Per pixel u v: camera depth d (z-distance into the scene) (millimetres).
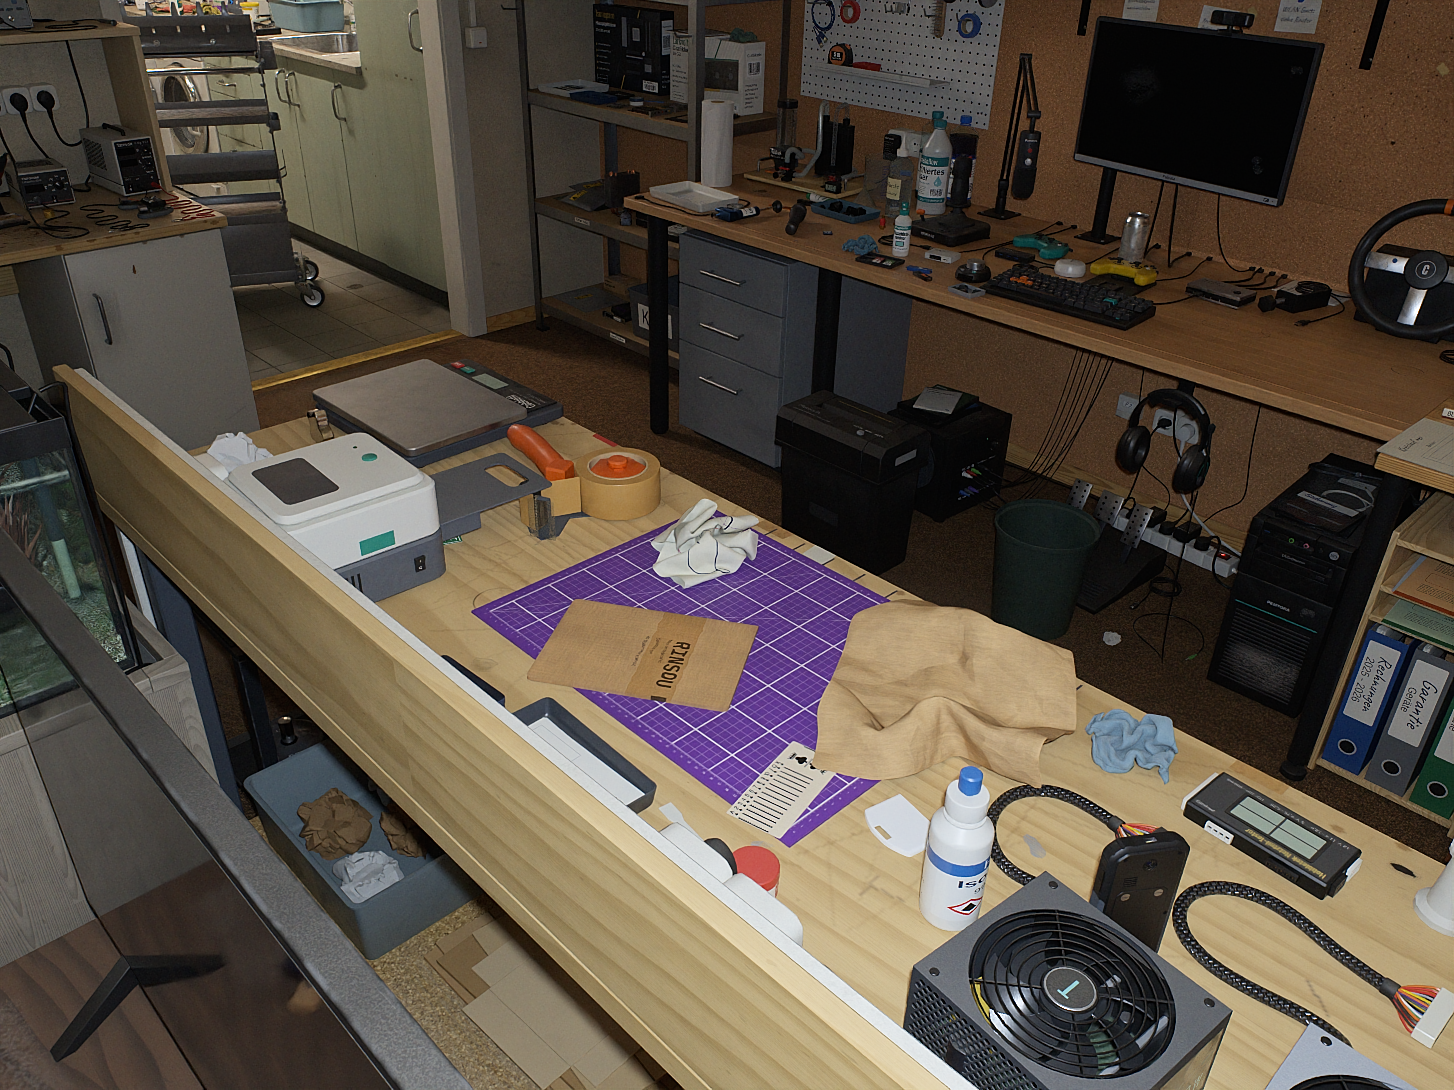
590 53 4275
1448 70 2400
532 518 1409
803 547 1400
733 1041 728
